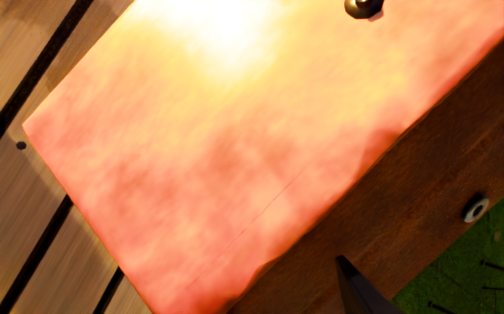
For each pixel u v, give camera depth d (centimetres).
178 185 9.2
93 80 11.0
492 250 270.0
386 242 13.3
